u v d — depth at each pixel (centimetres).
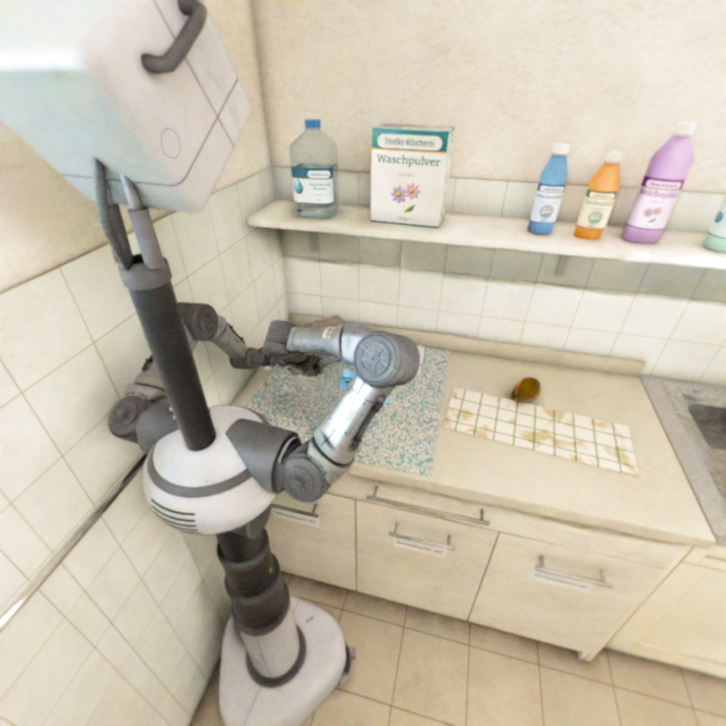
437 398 132.0
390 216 116.9
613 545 108.1
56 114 37.8
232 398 130.8
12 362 62.7
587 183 114.9
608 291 129.7
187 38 36.7
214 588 138.4
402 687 143.8
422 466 109.7
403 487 116.0
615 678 146.2
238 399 131.3
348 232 116.5
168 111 39.6
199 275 104.6
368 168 127.1
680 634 128.1
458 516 110.9
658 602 120.3
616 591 119.1
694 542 94.7
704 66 95.7
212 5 95.3
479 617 147.8
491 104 110.0
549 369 145.0
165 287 52.0
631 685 144.6
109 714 96.4
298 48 113.6
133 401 77.5
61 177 66.6
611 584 111.8
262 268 137.3
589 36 97.6
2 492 64.3
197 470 66.0
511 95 107.8
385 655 151.6
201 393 63.4
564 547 113.5
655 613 123.7
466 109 112.0
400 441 116.9
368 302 153.8
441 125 115.7
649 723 136.2
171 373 58.1
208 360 114.3
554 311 137.8
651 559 107.5
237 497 66.6
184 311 87.8
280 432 71.0
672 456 113.0
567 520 107.0
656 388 136.7
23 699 73.4
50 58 32.5
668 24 93.2
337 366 145.7
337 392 134.2
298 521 140.8
